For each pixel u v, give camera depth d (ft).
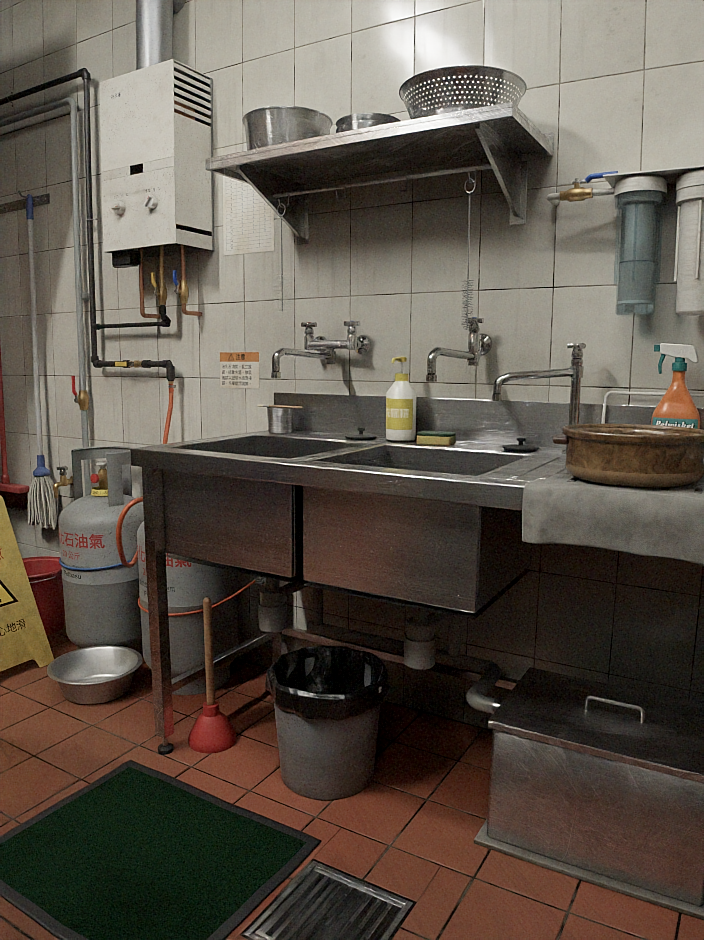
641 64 5.198
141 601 7.289
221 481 5.531
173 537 5.895
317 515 5.097
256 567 5.464
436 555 4.644
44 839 4.960
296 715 5.423
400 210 6.402
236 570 5.612
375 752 5.823
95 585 7.696
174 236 7.062
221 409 7.827
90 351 8.829
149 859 4.791
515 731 4.779
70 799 5.449
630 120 5.300
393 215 6.445
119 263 7.664
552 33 5.497
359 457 5.760
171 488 5.829
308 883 4.616
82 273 8.728
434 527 4.624
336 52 6.508
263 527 5.373
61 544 7.828
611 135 5.387
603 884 4.540
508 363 6.077
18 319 9.519
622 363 5.590
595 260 5.587
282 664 6.015
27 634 7.808
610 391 5.602
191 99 7.063
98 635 7.791
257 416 7.575
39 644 7.909
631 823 4.456
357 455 5.729
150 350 8.277
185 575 6.993
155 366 8.011
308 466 4.841
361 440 6.414
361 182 5.996
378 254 6.576
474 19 5.802
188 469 5.430
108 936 4.093
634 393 5.503
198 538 5.746
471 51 5.856
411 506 4.691
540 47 5.562
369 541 4.898
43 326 9.255
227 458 5.211
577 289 5.692
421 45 6.074
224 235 7.477
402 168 6.261
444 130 5.197
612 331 5.596
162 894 4.461
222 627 7.289
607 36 5.291
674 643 5.666
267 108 5.870
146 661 7.349
